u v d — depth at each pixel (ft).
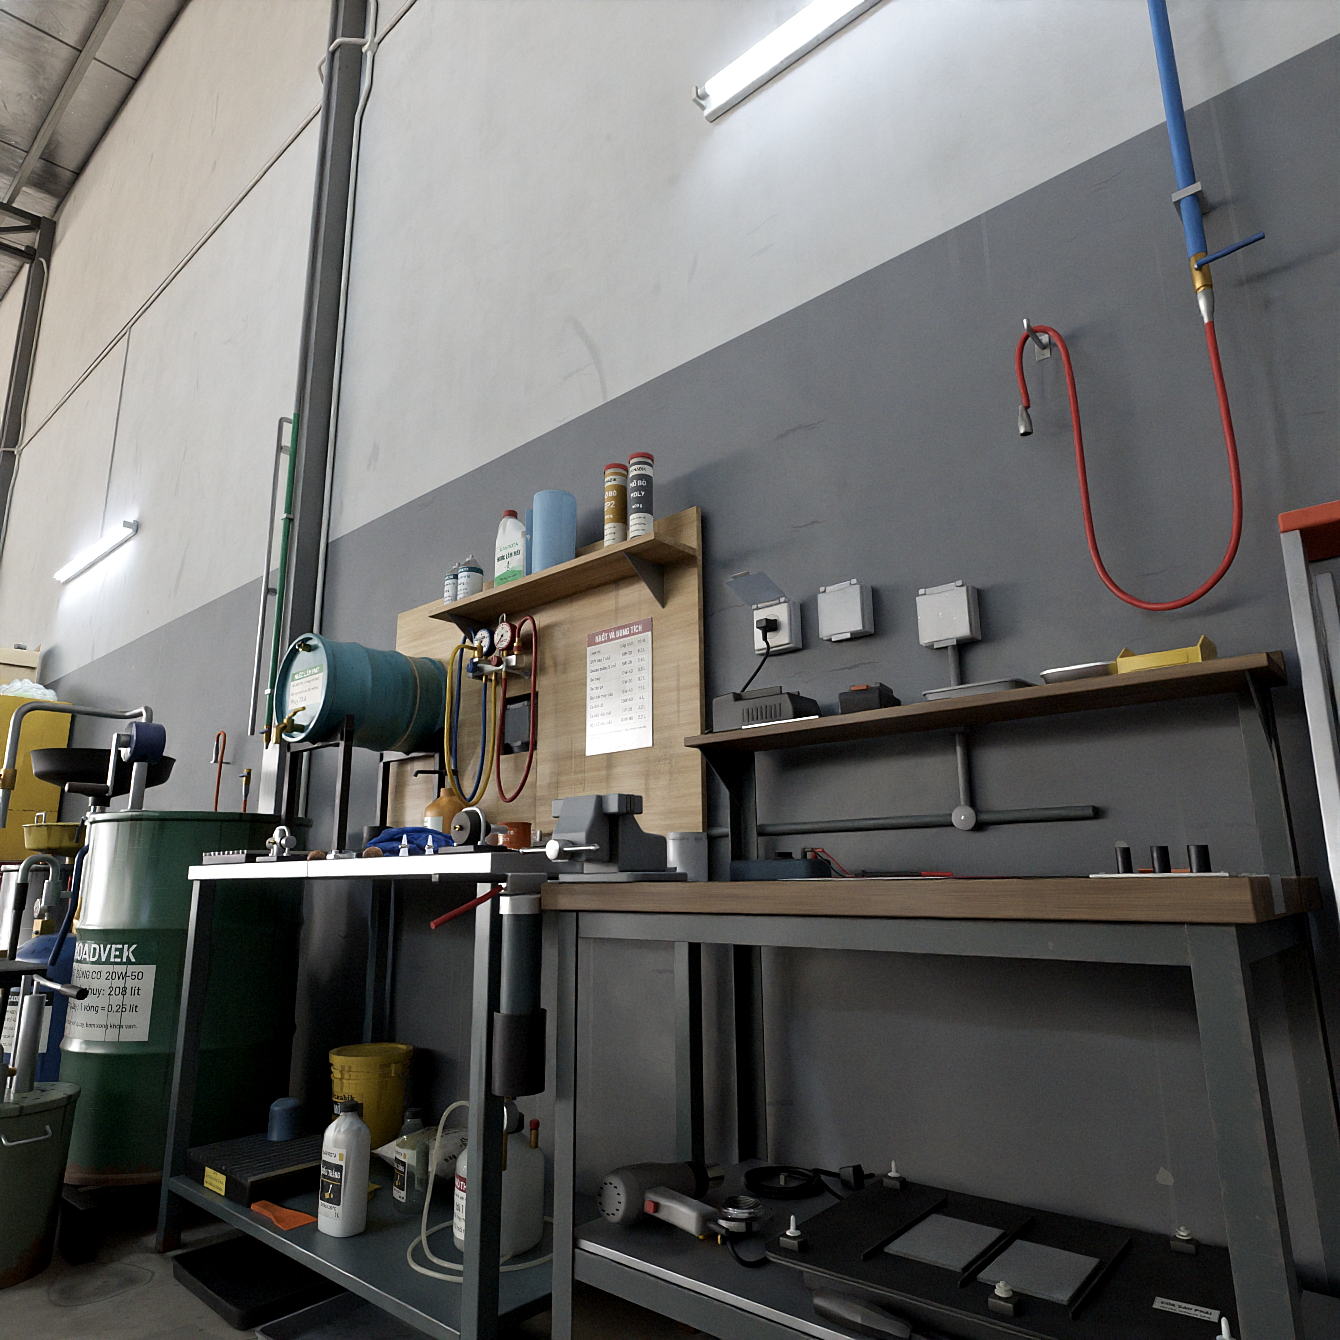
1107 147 4.998
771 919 3.678
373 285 10.913
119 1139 6.941
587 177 8.283
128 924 7.291
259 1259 6.367
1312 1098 3.631
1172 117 4.584
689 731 6.200
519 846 6.683
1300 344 4.215
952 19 5.837
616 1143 6.204
